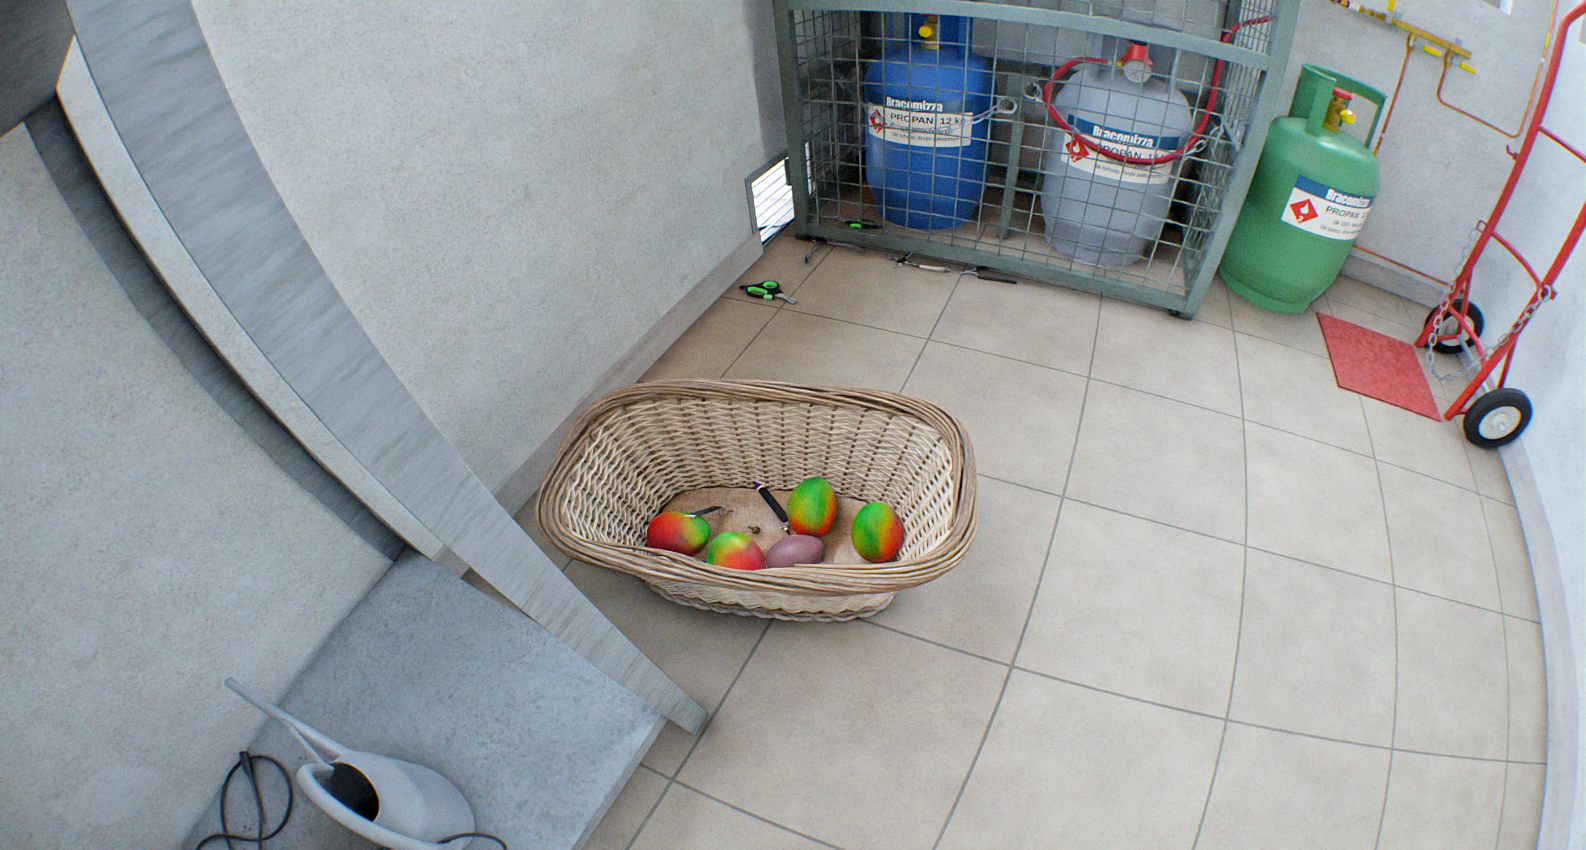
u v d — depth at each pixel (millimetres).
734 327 1194
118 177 287
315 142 453
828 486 785
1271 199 965
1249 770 521
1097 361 1051
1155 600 714
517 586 299
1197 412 942
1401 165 939
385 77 487
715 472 865
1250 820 474
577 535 647
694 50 915
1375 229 1099
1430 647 557
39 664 261
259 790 452
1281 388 963
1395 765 456
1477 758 403
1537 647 472
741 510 855
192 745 428
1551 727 359
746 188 1236
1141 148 1008
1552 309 622
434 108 559
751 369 1101
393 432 206
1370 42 776
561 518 637
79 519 318
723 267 1251
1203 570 733
